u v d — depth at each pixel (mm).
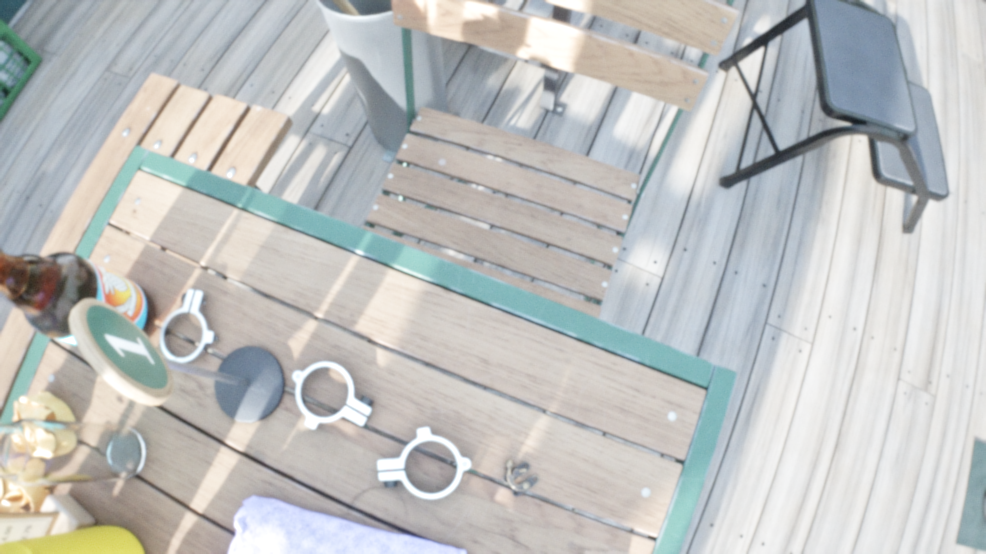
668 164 1342
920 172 1024
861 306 1246
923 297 1254
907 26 1525
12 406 444
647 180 779
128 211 502
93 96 1415
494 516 430
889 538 1089
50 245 794
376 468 440
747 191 1329
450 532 426
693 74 587
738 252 1281
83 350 238
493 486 437
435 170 821
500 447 445
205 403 451
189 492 430
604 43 595
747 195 1323
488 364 464
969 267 1280
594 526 428
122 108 1398
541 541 425
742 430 1166
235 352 457
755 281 1261
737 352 1215
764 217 1307
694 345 1219
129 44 1468
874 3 1548
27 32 1512
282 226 497
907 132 949
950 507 1107
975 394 1181
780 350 1216
